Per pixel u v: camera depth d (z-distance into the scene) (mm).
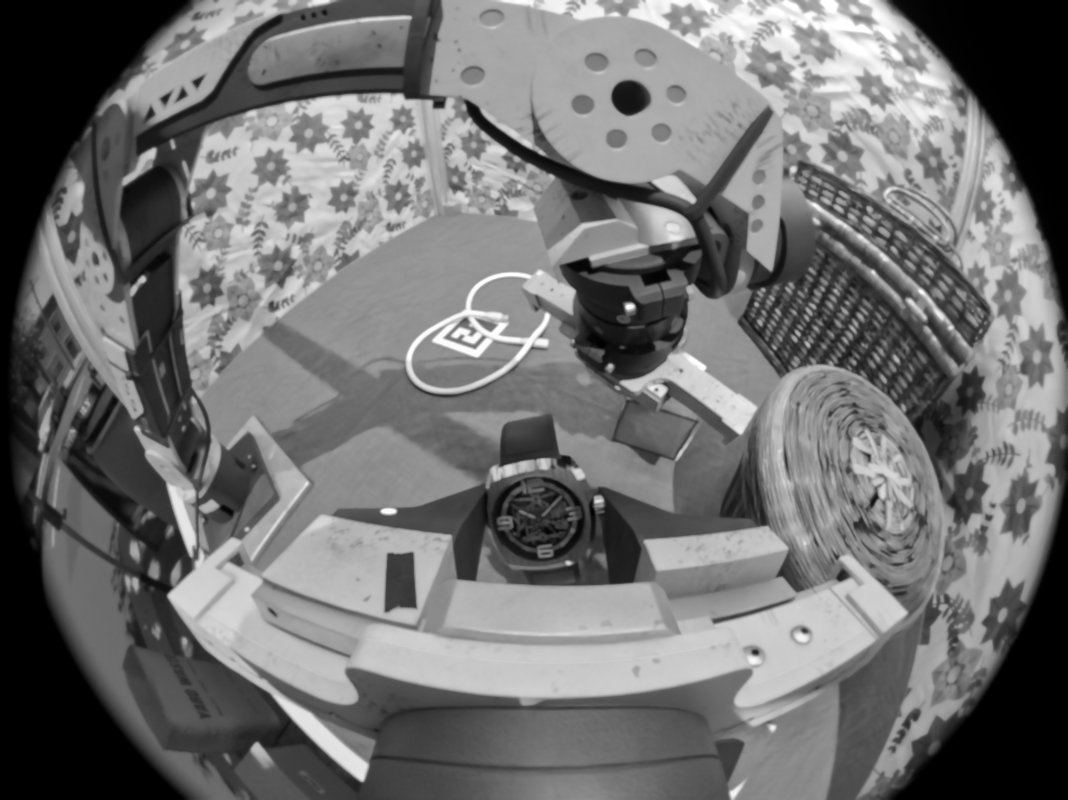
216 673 479
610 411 391
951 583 114
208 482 226
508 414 392
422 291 573
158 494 569
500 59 52
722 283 107
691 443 359
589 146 72
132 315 71
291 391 426
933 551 95
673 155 73
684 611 58
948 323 124
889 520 124
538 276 243
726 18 201
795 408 191
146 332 92
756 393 404
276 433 376
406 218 773
